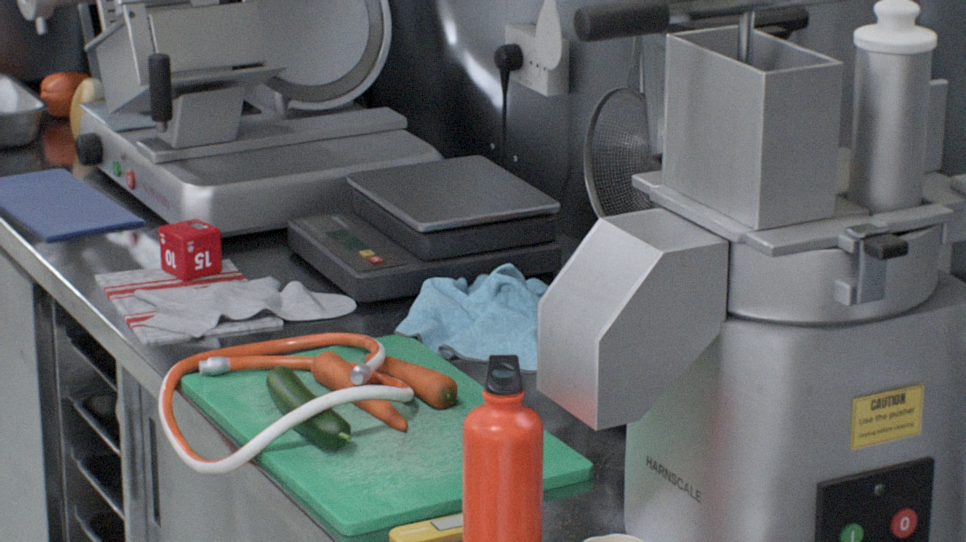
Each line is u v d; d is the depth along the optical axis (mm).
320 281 3053
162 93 3077
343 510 2363
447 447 2512
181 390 2700
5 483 3615
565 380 2094
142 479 3048
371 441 2527
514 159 3341
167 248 3046
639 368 2059
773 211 2046
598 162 3128
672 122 2142
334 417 2480
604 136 3103
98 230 3241
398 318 2925
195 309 2887
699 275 2060
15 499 3575
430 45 3533
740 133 2043
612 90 2863
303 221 3143
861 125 2098
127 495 3048
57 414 3391
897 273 2075
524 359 2788
